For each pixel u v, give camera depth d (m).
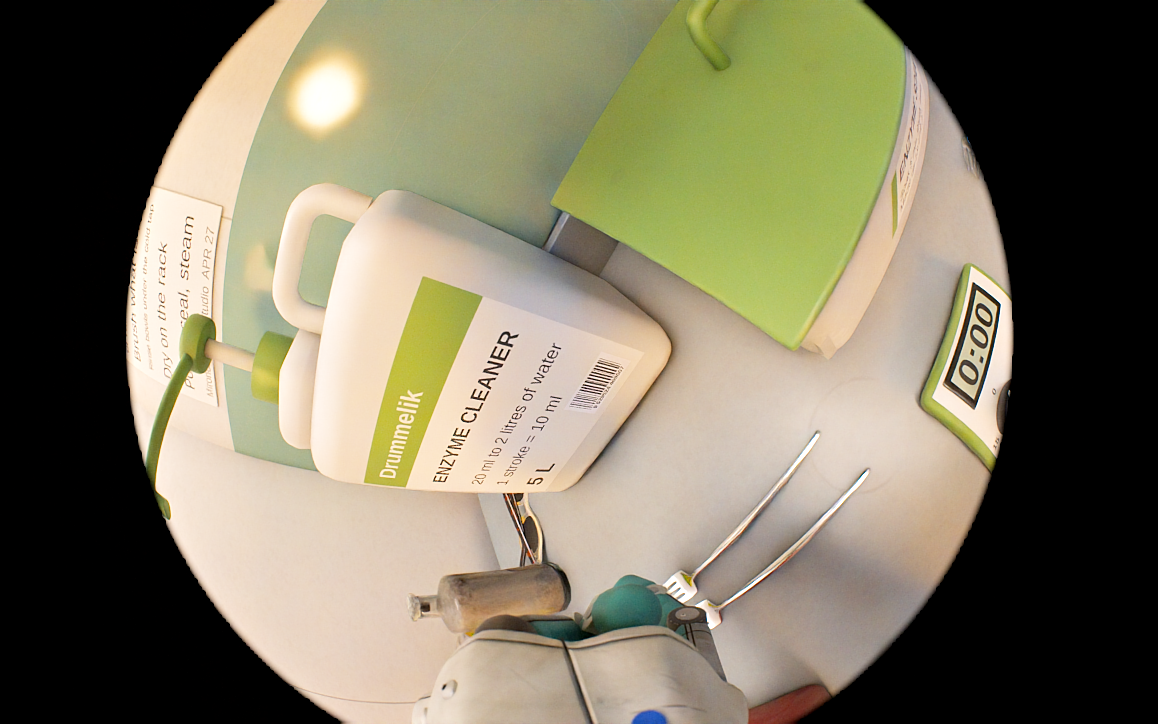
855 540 0.111
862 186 0.065
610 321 0.198
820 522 0.128
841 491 0.129
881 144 0.059
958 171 0.078
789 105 0.088
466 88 0.211
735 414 0.198
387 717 0.122
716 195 0.111
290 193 0.190
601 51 0.231
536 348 0.178
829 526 0.127
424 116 0.211
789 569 0.135
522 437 0.213
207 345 0.132
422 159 0.230
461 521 0.416
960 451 0.073
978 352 0.065
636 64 0.182
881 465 0.115
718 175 0.112
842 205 0.071
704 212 0.114
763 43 0.098
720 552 0.167
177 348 0.174
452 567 0.343
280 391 0.147
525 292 0.161
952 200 0.088
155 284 0.130
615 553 0.239
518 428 0.206
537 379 0.190
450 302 0.143
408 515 0.375
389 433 0.165
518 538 0.348
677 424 0.232
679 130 0.134
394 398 0.155
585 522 0.275
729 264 0.101
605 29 0.218
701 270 0.110
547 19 0.198
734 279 0.099
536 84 0.231
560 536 0.295
